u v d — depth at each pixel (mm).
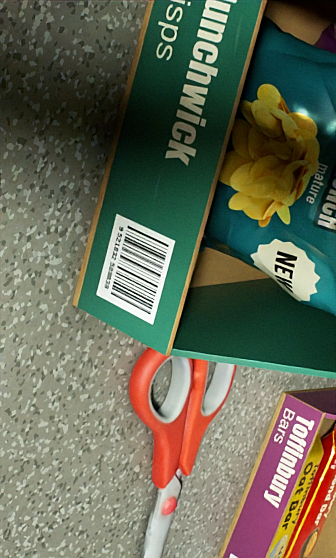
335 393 688
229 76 406
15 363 450
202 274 528
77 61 411
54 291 453
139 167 436
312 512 702
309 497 701
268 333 487
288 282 460
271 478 650
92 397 502
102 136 439
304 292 456
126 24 424
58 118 415
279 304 535
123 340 504
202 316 486
